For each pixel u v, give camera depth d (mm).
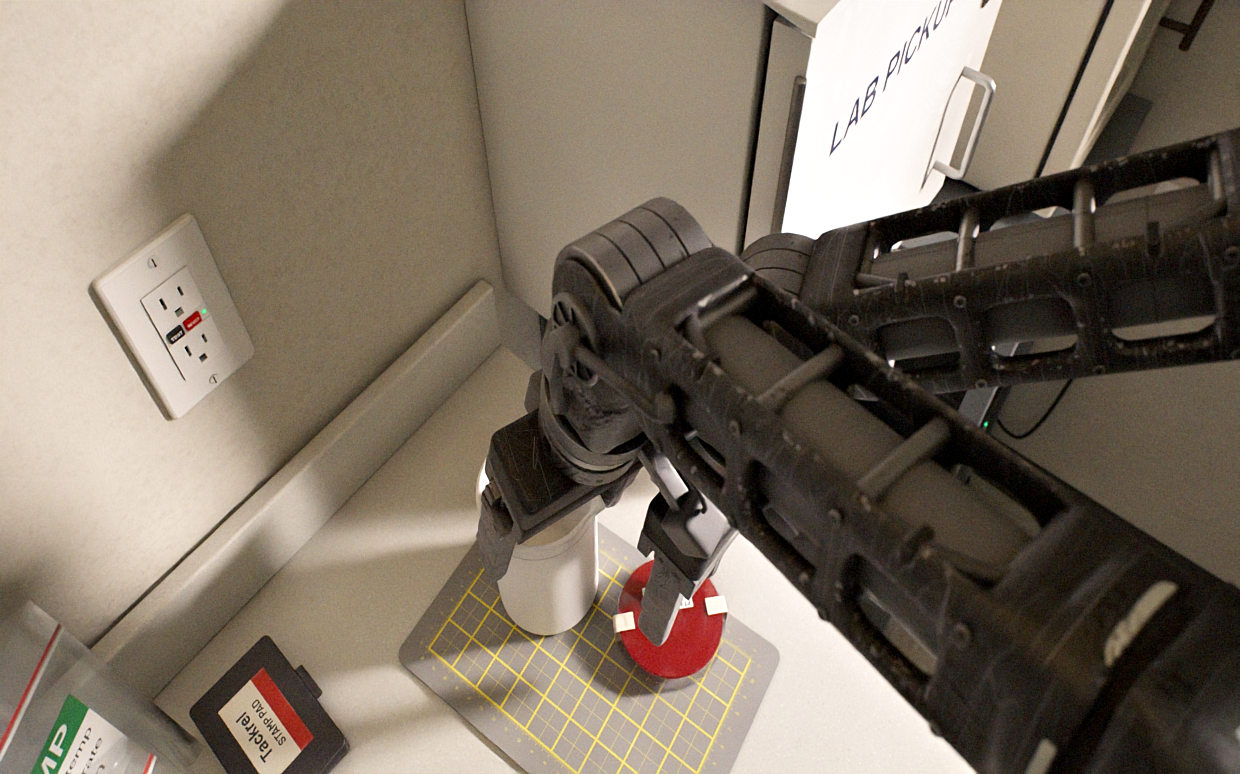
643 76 562
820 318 321
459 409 814
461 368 817
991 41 984
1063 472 1684
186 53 497
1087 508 252
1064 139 989
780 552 306
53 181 468
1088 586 232
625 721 647
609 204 661
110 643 620
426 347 765
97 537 589
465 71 686
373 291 706
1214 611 224
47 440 529
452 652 680
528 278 813
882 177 704
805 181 552
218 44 510
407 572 722
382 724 654
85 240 495
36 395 511
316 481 715
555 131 659
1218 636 217
